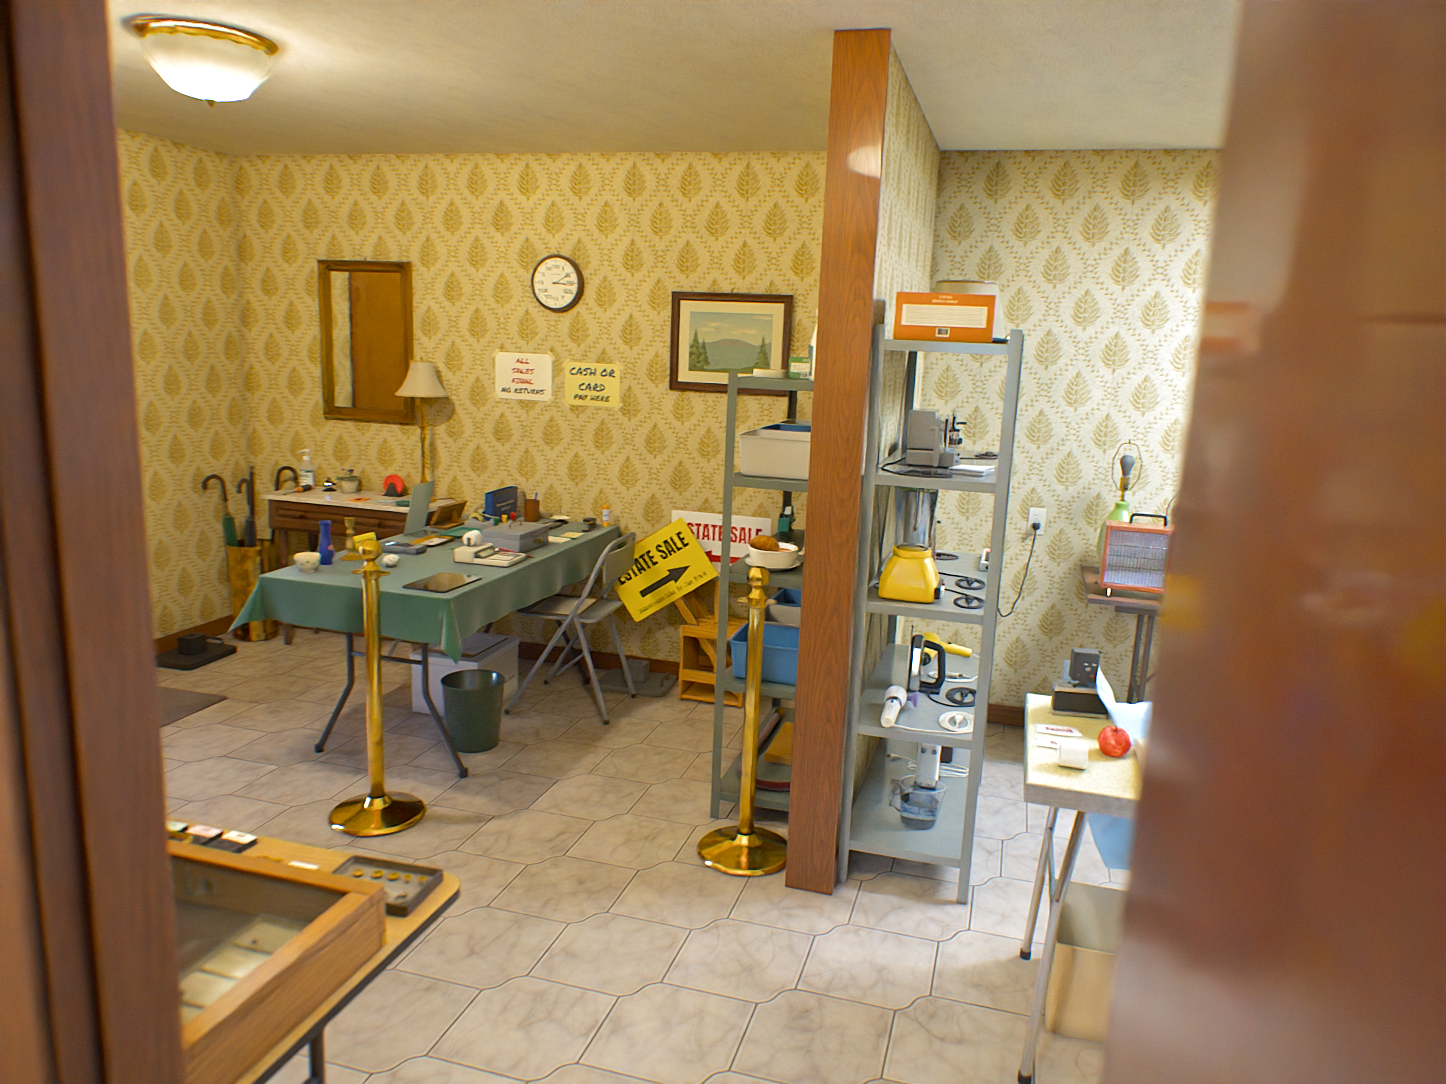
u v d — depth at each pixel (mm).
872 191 2696
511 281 4852
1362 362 254
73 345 805
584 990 2603
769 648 3443
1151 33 2570
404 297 5001
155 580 4935
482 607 3692
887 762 3753
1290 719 285
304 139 4610
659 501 4844
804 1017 2535
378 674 3365
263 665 4928
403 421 5107
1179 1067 385
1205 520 441
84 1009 888
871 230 2715
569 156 4664
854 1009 2574
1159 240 4056
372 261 4996
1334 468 268
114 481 866
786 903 3044
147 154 4662
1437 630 195
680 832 3451
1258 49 426
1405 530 215
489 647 4499
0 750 805
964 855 3055
